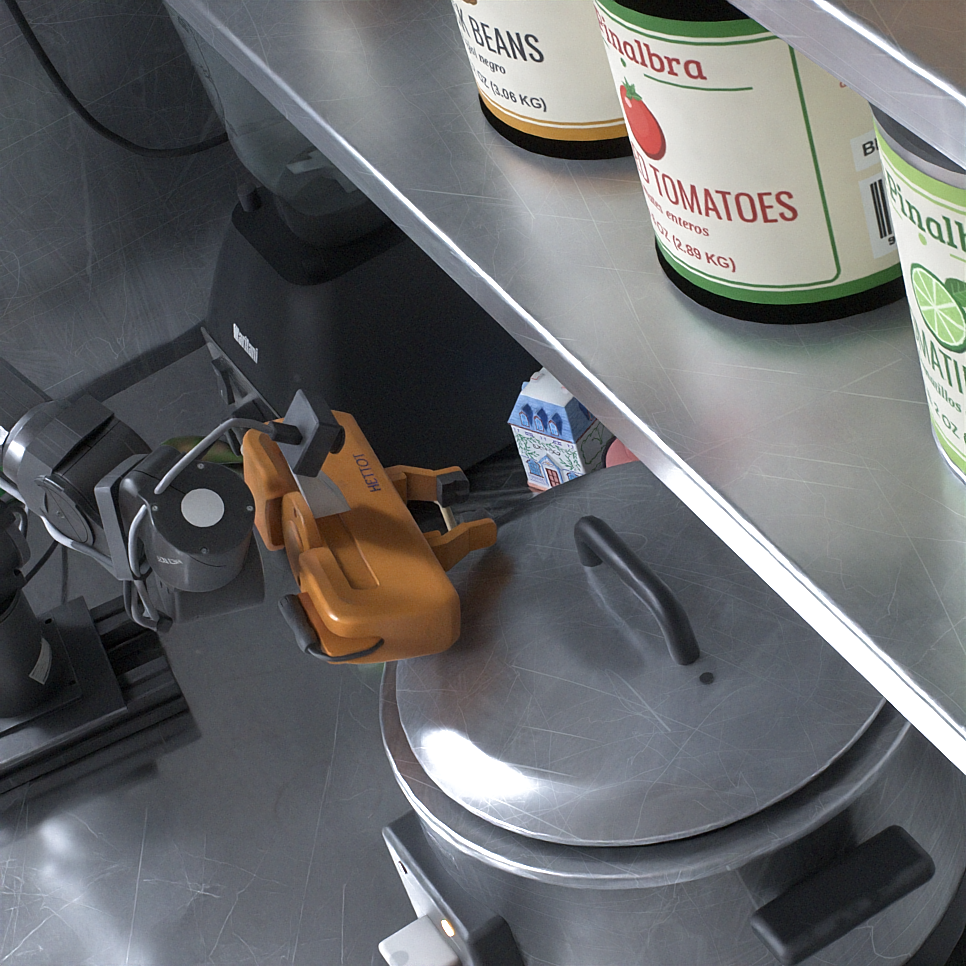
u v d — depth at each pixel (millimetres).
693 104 1201
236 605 1611
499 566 1640
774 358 1258
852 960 1571
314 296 1954
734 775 1491
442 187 1413
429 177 1422
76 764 1958
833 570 1154
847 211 1227
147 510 1549
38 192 2138
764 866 1495
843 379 1236
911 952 1605
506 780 1527
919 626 1120
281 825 1869
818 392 1234
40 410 1621
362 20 1543
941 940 1627
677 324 1291
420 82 1485
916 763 1543
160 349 2267
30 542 2143
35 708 1948
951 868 1619
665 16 1173
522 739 1537
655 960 1539
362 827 1850
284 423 1601
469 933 1570
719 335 1278
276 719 1942
